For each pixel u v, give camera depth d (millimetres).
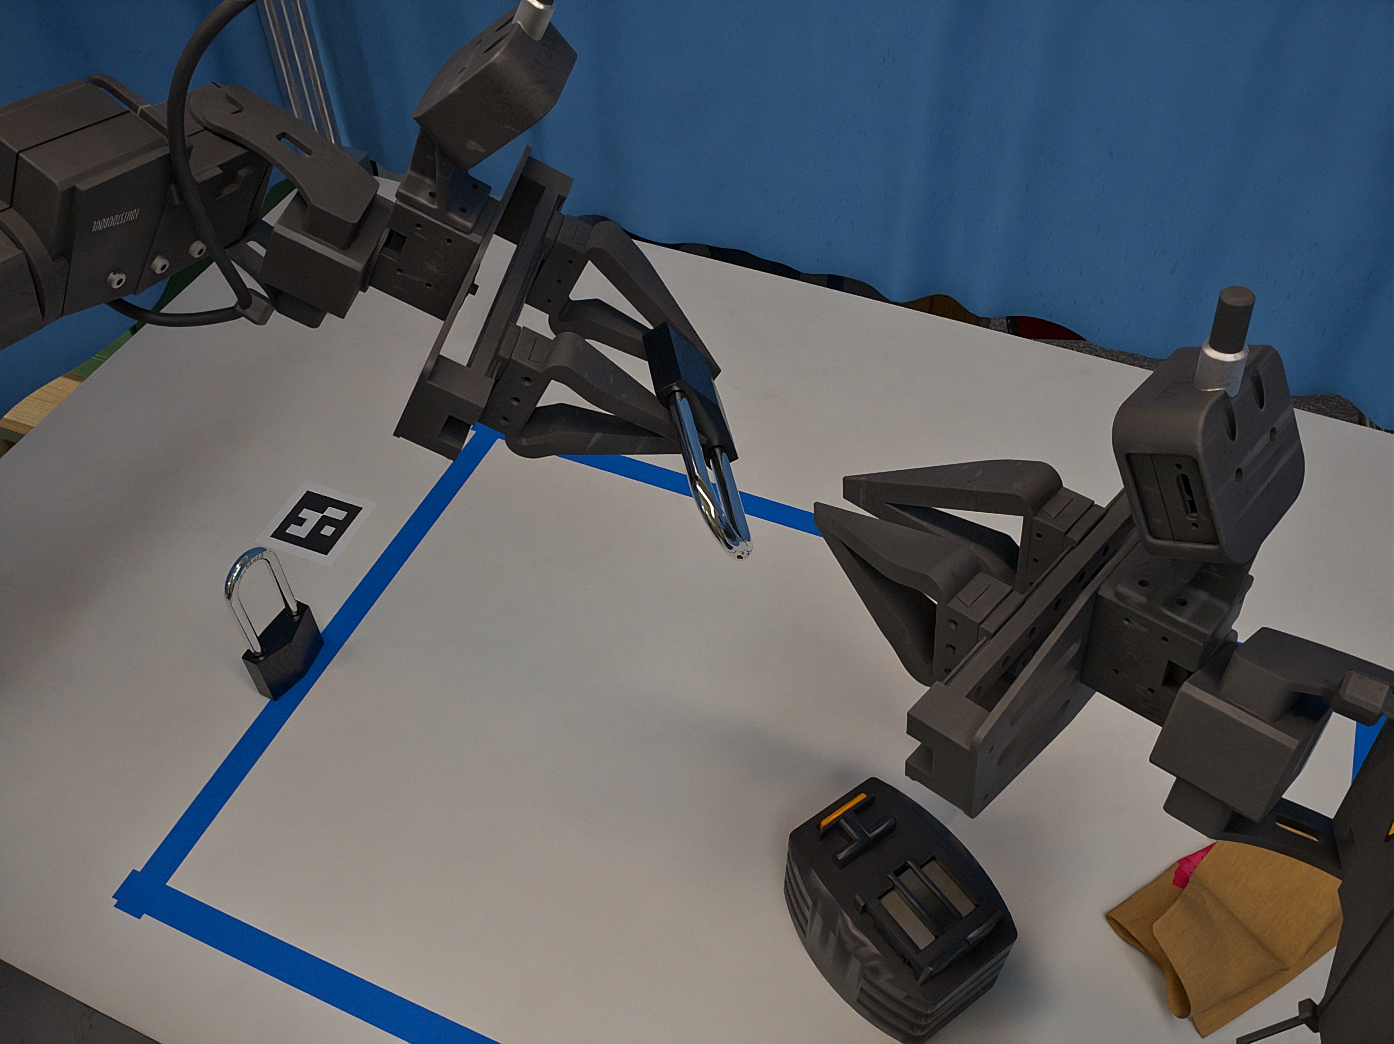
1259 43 761
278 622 744
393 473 884
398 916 663
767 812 703
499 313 456
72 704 754
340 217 429
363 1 1015
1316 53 756
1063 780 715
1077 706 402
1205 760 340
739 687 760
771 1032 621
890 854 615
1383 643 777
